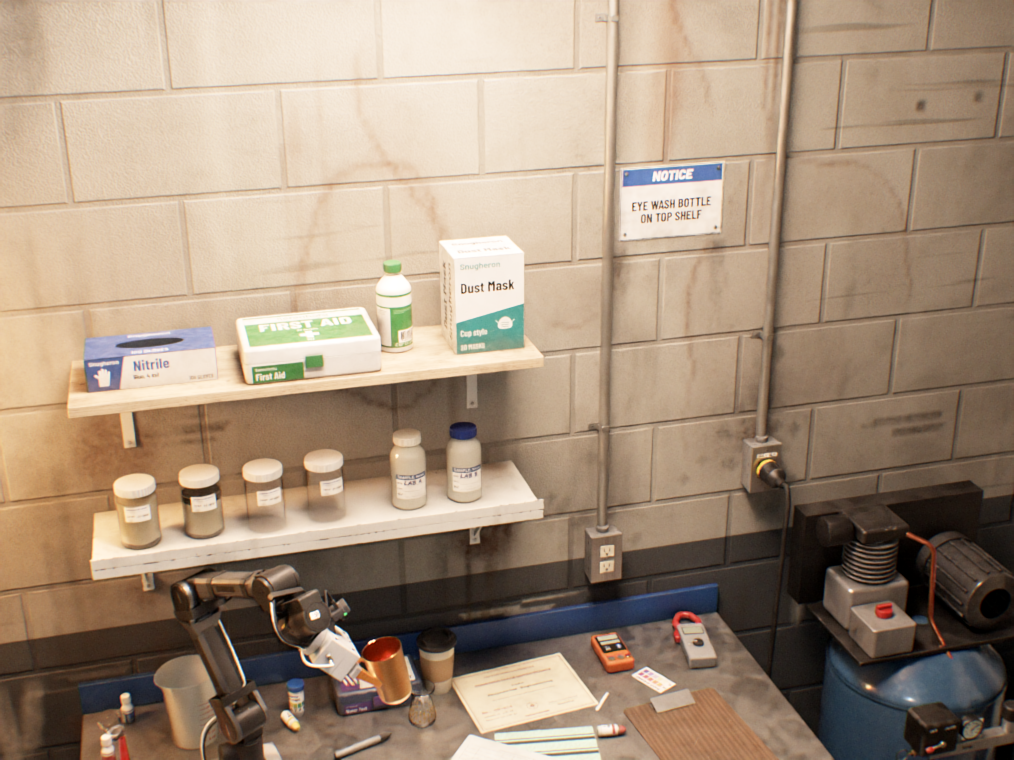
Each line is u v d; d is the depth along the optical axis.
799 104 2.792
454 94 2.583
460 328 2.564
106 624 2.803
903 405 3.160
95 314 2.552
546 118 2.652
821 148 2.845
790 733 2.765
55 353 2.559
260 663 2.921
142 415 2.653
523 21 2.566
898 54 2.812
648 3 2.621
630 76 2.667
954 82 2.873
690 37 2.671
